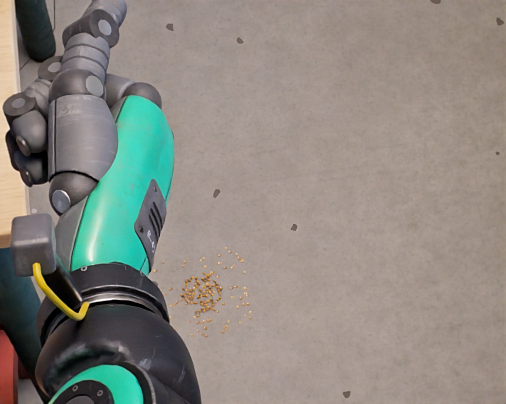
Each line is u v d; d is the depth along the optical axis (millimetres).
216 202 1812
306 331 1739
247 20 1927
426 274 1770
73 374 619
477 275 1770
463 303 1754
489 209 1808
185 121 1861
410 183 1823
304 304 1754
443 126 1858
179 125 1859
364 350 1728
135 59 1901
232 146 1846
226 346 1731
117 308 632
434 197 1815
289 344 1732
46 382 617
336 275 1770
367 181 1824
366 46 1909
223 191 1818
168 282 1766
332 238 1791
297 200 1813
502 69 1895
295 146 1846
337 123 1860
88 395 588
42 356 628
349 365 1720
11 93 1040
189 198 1814
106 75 749
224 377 1714
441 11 1933
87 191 685
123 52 1906
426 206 1810
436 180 1825
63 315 647
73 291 629
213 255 1781
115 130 706
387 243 1788
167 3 1938
